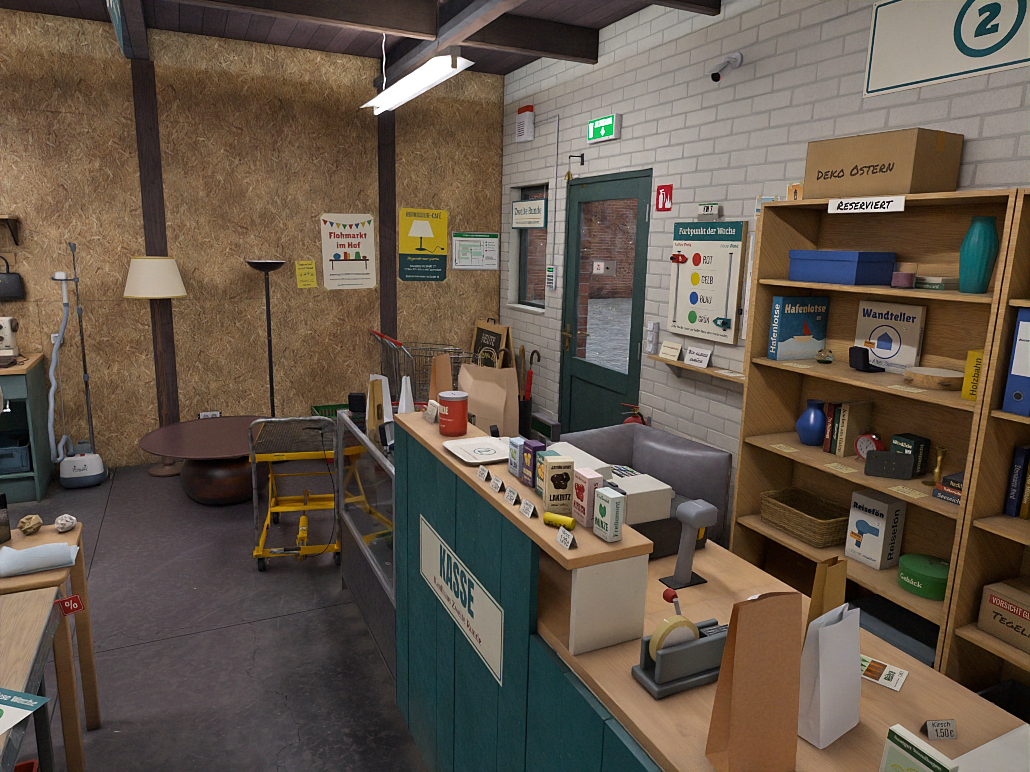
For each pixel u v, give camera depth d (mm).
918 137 2333
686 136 3821
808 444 2981
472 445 1995
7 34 4399
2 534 2144
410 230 5737
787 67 3172
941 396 2309
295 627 3092
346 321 5655
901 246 2701
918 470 2611
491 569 1651
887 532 2652
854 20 2850
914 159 2345
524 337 5798
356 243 5570
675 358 3868
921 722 1191
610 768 1213
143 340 5053
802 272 2844
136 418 5130
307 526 3884
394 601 2506
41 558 1964
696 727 1166
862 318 2833
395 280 5757
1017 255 2041
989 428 2146
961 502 2219
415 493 2188
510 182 5857
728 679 1054
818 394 3101
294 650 2920
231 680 2714
